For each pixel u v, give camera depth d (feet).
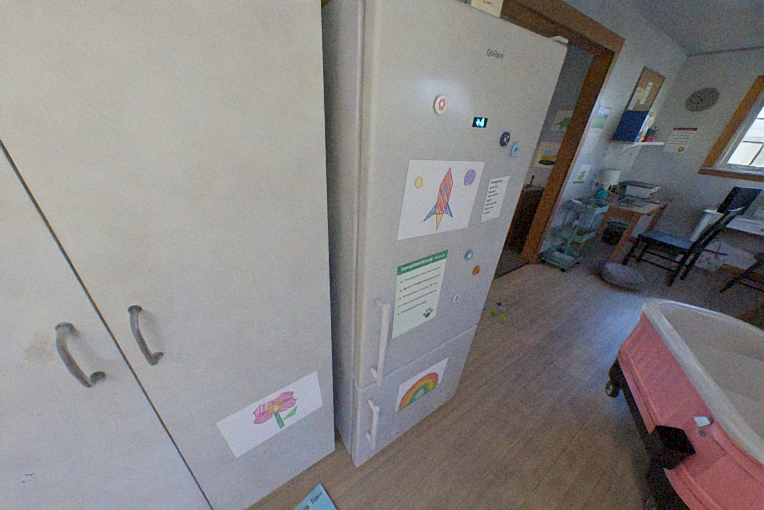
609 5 6.153
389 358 3.013
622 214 9.434
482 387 5.272
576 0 5.464
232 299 1.901
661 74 9.404
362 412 3.202
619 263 10.604
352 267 2.410
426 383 3.914
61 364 1.494
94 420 1.725
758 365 3.543
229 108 1.424
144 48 1.167
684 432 3.191
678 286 9.235
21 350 1.371
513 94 2.281
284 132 1.625
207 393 2.125
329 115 2.166
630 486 3.929
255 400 2.455
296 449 3.180
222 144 1.475
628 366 4.599
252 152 1.574
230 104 1.419
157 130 1.303
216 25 1.261
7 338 1.321
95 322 1.499
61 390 1.548
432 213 2.349
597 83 7.483
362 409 3.170
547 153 10.205
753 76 9.122
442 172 2.198
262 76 1.445
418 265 2.563
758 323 7.609
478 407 4.895
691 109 10.349
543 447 4.343
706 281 9.667
